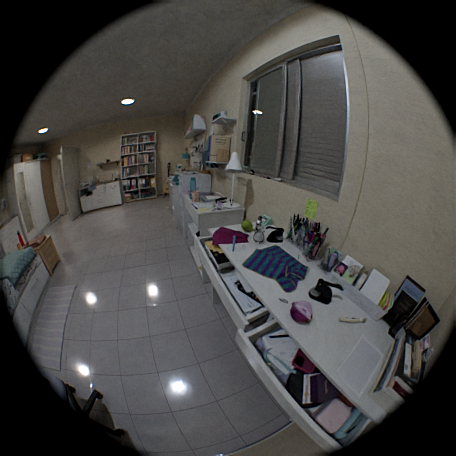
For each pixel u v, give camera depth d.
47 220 1.783
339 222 0.579
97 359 0.455
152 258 1.695
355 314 0.360
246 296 0.556
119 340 0.697
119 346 0.652
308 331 0.339
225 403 0.470
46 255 0.798
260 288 0.506
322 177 0.718
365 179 0.419
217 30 0.464
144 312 1.015
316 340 0.307
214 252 0.734
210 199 1.393
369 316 0.334
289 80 0.637
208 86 1.679
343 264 0.522
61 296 0.713
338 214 0.578
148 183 3.964
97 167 2.882
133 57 0.570
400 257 0.306
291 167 0.886
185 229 2.143
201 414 0.374
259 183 1.092
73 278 1.010
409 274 0.258
